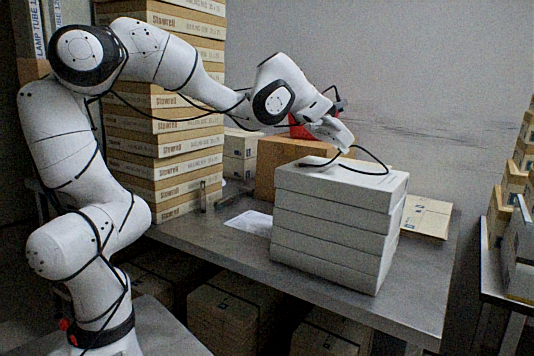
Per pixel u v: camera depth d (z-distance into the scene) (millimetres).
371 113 1548
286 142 1312
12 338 1607
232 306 1238
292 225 899
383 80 1490
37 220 2853
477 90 1319
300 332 1128
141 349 822
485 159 1354
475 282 1473
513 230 942
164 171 1123
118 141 1152
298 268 917
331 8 1539
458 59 1329
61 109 608
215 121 1291
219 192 1402
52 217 1870
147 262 1606
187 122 1165
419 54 1396
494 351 1390
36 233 571
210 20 1157
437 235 1112
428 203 1414
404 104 1467
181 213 1230
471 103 1338
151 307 971
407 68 1430
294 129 1399
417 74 1415
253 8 1743
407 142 1494
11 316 1747
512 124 1284
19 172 2708
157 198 1116
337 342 1093
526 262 809
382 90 1501
